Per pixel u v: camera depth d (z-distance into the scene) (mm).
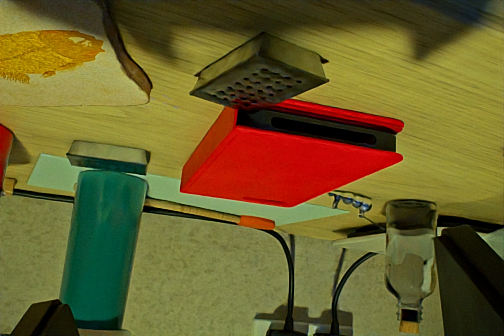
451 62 199
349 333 720
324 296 724
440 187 384
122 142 346
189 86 245
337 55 202
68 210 604
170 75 235
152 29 196
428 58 198
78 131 332
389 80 219
